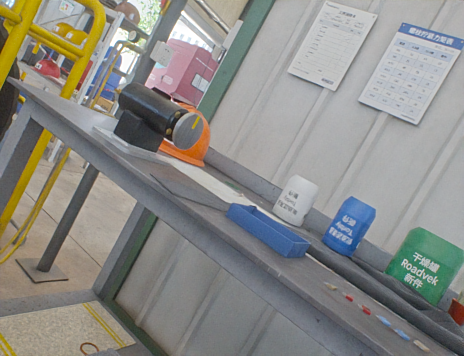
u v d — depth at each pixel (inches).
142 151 34.38
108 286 59.99
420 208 47.13
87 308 54.55
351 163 51.57
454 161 46.47
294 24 59.50
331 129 54.14
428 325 25.63
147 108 33.06
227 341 56.32
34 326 45.96
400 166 49.19
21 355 41.02
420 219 47.18
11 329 43.68
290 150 55.87
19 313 46.94
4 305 46.90
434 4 50.41
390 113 50.10
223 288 57.97
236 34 63.28
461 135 46.05
